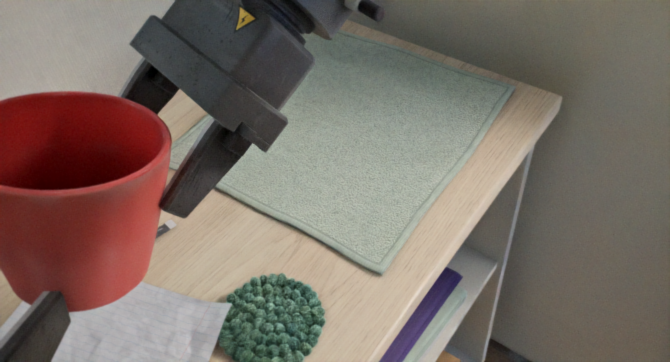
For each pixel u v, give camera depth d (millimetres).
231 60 358
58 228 325
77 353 621
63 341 631
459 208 711
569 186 1036
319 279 660
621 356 1244
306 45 919
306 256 680
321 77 871
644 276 1070
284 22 369
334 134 795
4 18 712
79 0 774
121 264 365
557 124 969
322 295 647
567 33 863
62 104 392
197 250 694
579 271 1155
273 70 367
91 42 811
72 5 770
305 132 801
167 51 381
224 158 376
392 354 973
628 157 934
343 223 700
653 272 1053
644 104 865
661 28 788
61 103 392
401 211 707
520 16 887
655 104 856
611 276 1116
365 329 619
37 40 752
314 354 605
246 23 361
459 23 956
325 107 830
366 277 658
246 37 358
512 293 1321
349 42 917
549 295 1252
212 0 380
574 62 884
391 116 811
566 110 943
